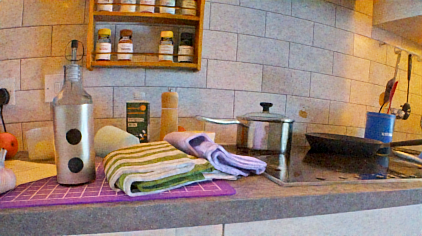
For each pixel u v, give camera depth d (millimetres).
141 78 851
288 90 1040
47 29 696
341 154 900
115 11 755
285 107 1056
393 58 1166
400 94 1238
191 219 399
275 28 949
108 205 356
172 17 764
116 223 363
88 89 802
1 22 630
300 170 609
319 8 979
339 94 1121
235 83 964
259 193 447
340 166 694
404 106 1179
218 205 407
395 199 538
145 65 784
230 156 500
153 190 402
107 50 748
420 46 1205
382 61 1150
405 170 722
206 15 857
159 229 427
